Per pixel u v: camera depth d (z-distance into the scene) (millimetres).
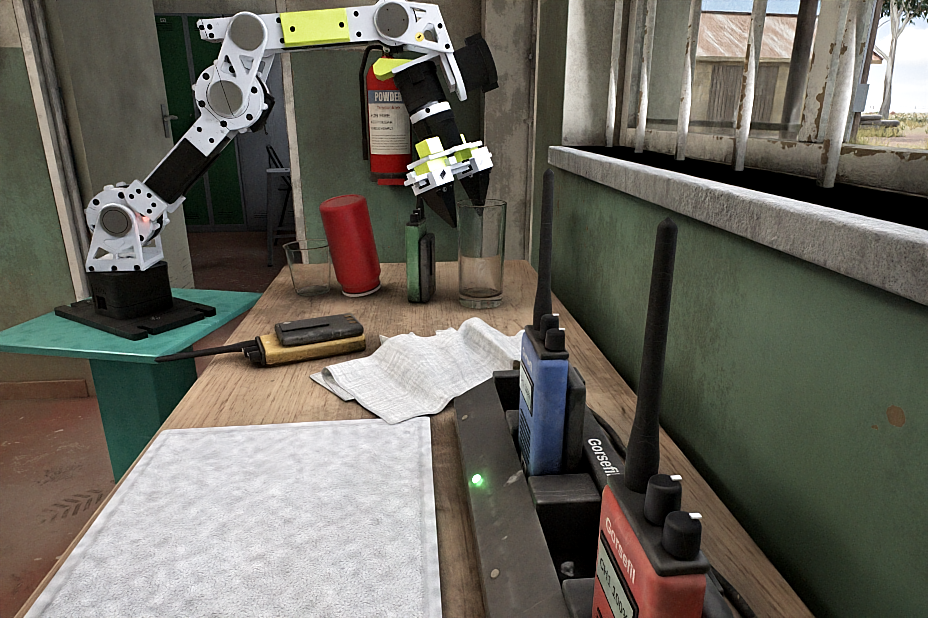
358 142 2103
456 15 2005
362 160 2123
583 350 715
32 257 2120
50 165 2033
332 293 937
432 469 479
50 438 2004
